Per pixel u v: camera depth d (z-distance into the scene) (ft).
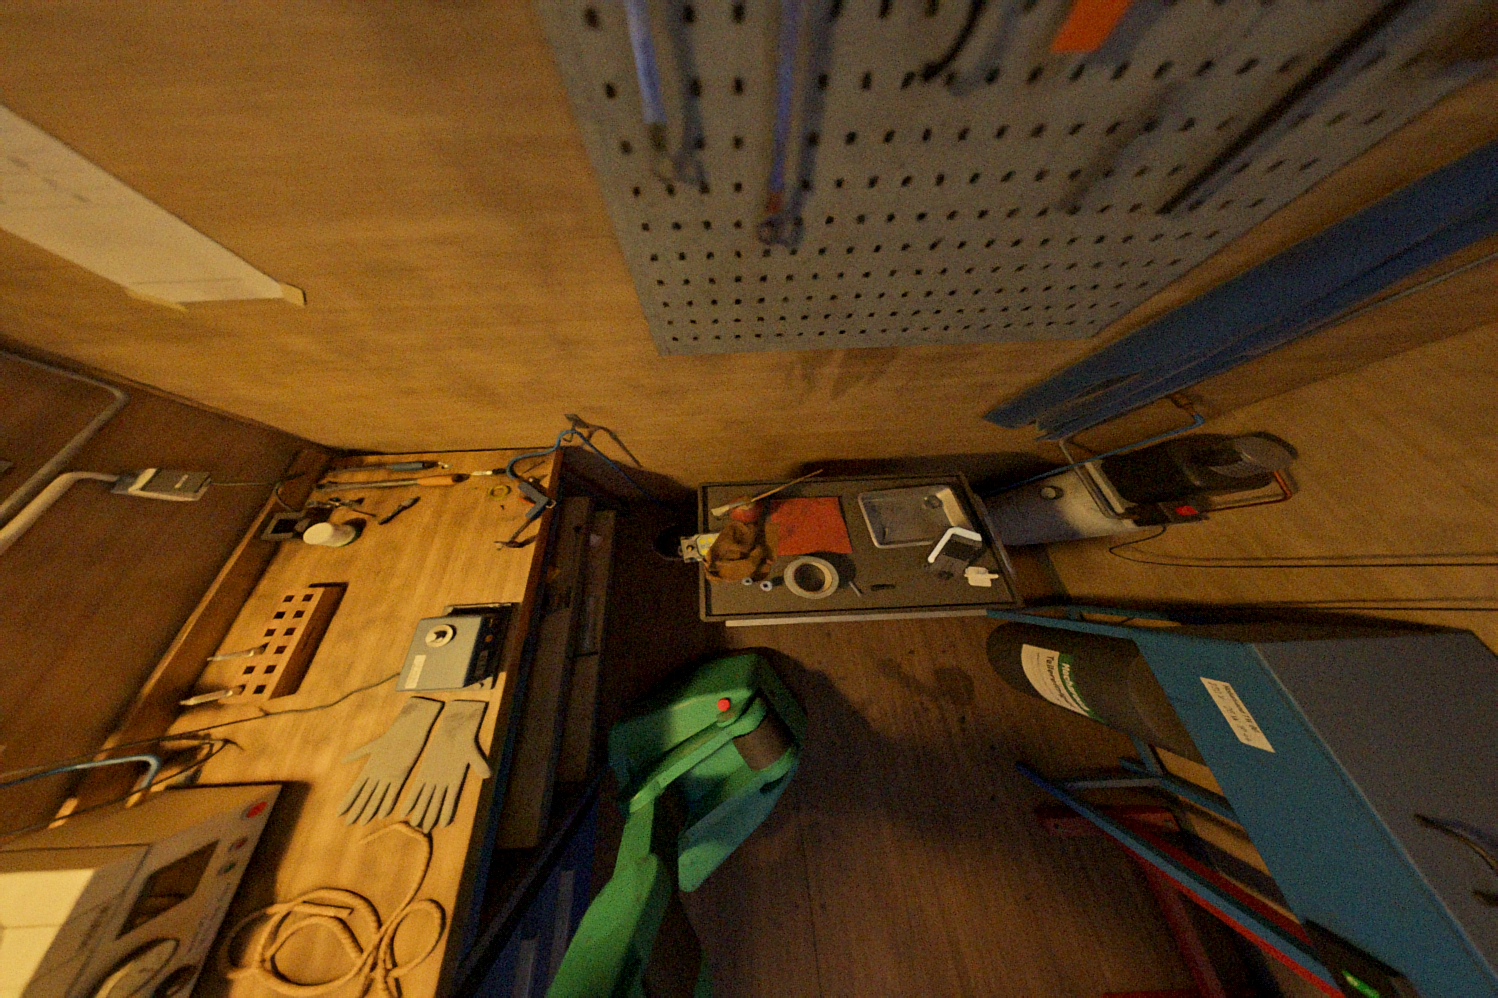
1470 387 2.115
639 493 5.150
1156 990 3.216
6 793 1.661
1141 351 1.859
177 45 0.818
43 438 1.813
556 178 1.118
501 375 2.143
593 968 1.435
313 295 1.514
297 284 1.457
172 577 2.195
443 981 1.618
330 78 0.880
